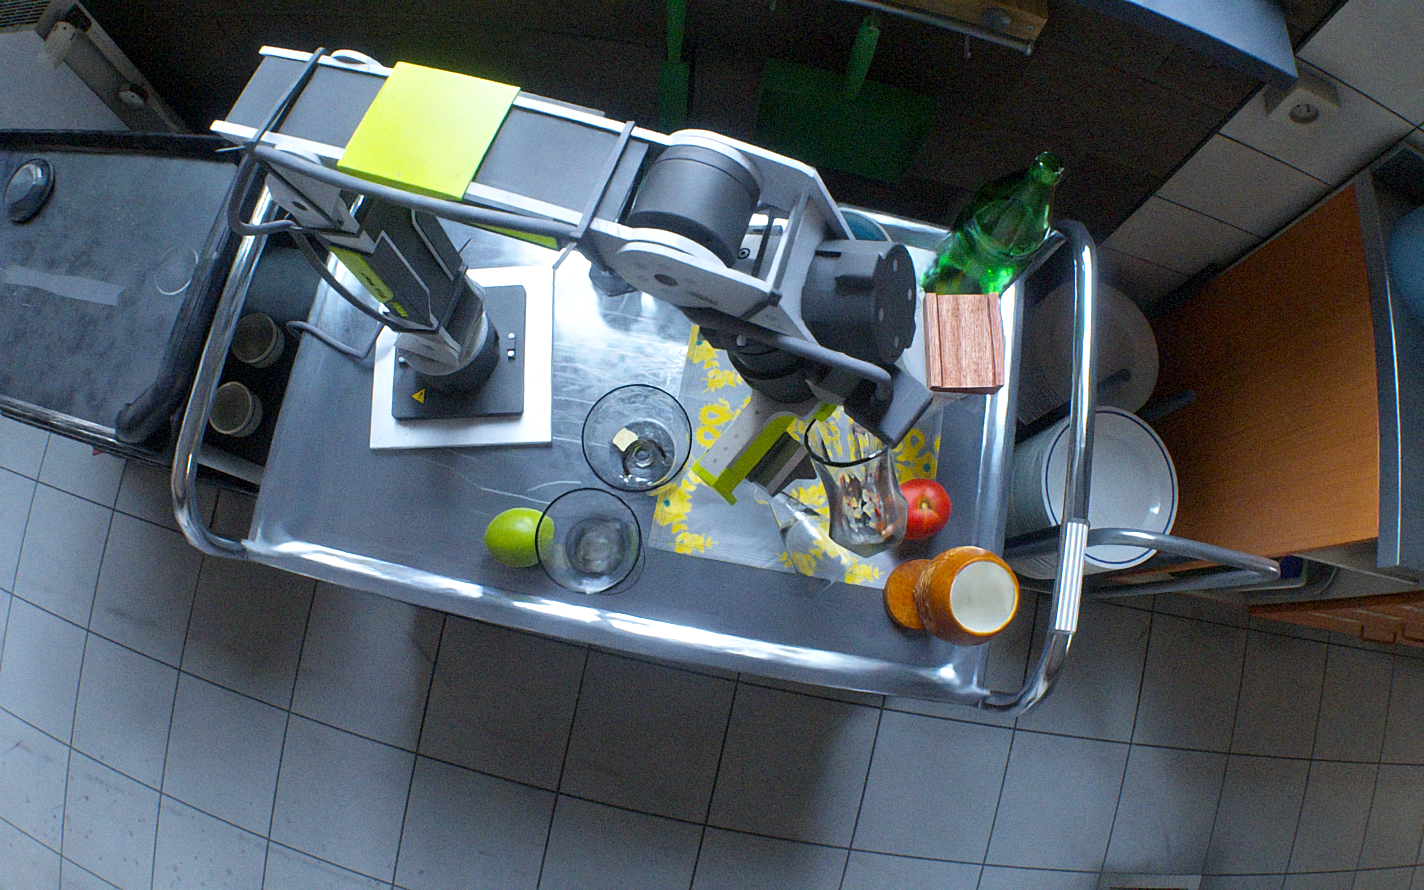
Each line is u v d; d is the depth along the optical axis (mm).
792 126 1089
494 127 364
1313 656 1579
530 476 815
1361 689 1563
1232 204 1074
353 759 1489
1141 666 1570
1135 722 1546
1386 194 822
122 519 1567
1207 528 1169
